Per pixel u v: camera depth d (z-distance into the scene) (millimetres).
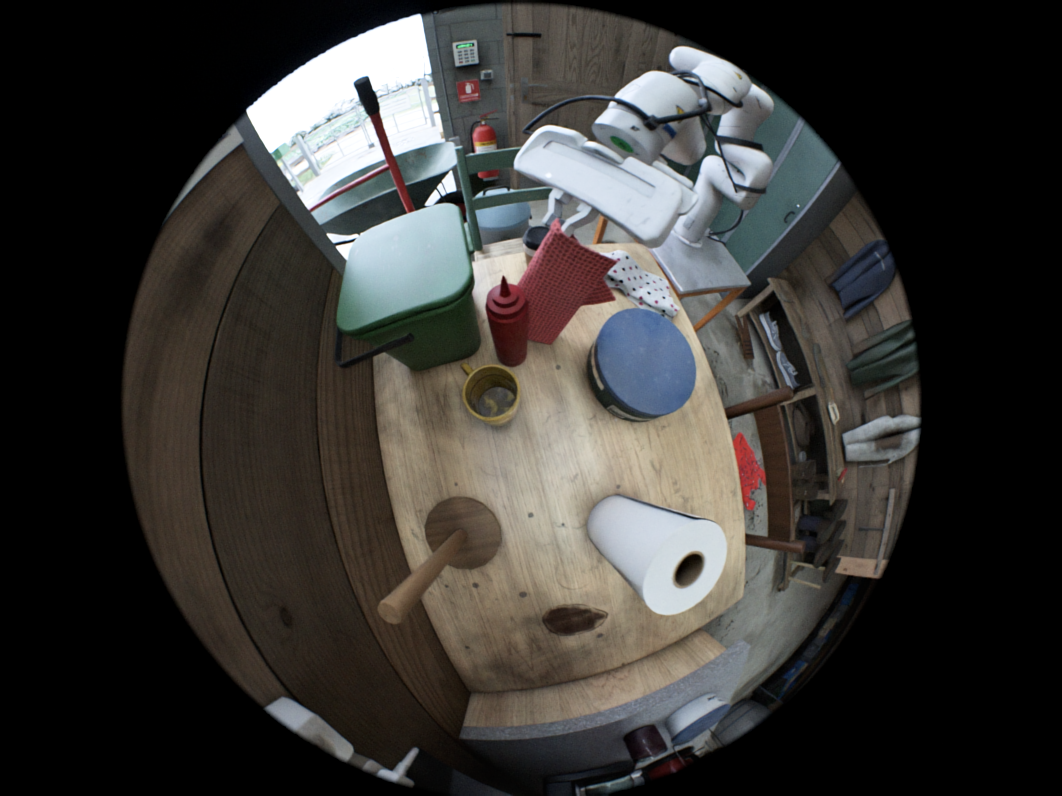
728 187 292
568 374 441
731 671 144
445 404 431
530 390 435
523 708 229
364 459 361
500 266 500
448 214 289
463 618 339
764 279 1074
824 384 719
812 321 821
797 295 889
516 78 542
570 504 390
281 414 197
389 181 1028
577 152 167
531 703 243
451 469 406
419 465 407
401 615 127
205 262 63
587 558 367
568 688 274
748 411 384
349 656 132
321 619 135
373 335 267
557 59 385
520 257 506
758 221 731
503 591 355
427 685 207
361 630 180
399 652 214
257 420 157
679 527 176
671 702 145
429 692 196
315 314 281
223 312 109
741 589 318
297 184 1919
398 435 419
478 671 302
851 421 567
